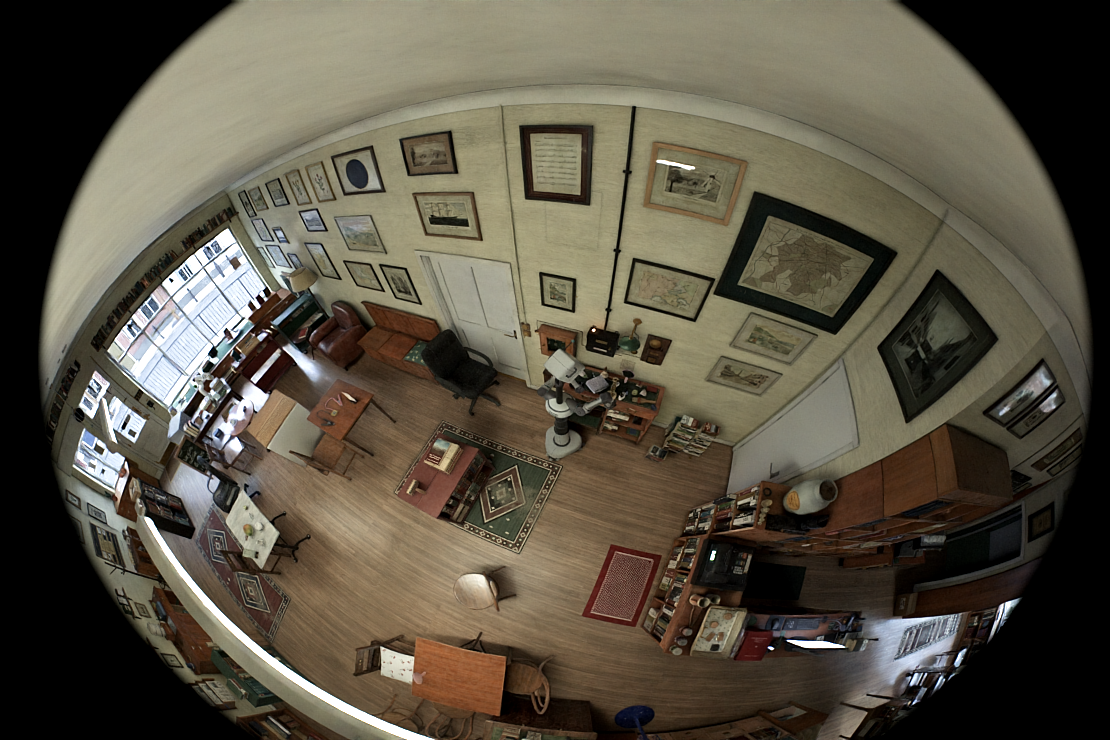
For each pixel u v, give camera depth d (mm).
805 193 1111
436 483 2401
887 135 258
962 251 581
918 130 126
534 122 1329
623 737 942
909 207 792
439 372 3249
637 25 165
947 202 545
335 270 3404
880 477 992
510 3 108
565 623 2114
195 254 2648
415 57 244
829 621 1179
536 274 2358
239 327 4094
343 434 2685
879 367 1298
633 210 1638
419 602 2153
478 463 2802
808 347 1882
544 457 3362
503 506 2961
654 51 279
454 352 3416
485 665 1349
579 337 2817
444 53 259
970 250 519
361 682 1239
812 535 1379
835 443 1542
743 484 2695
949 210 584
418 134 1536
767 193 1220
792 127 841
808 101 330
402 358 3764
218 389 2889
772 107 638
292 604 1740
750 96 550
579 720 1055
